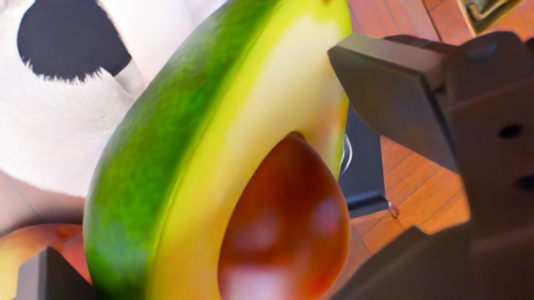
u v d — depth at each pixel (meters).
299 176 0.114
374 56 0.108
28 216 0.293
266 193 0.111
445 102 0.094
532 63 0.078
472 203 0.055
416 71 0.095
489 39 0.086
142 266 0.095
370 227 0.379
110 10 0.143
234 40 0.102
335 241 0.115
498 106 0.065
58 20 0.244
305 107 0.124
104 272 0.103
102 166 0.109
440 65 0.094
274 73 0.109
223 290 0.115
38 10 0.247
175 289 0.101
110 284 0.102
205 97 0.098
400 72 0.098
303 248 0.110
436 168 0.395
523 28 0.412
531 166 0.055
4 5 0.240
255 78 0.104
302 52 0.116
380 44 0.111
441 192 0.400
